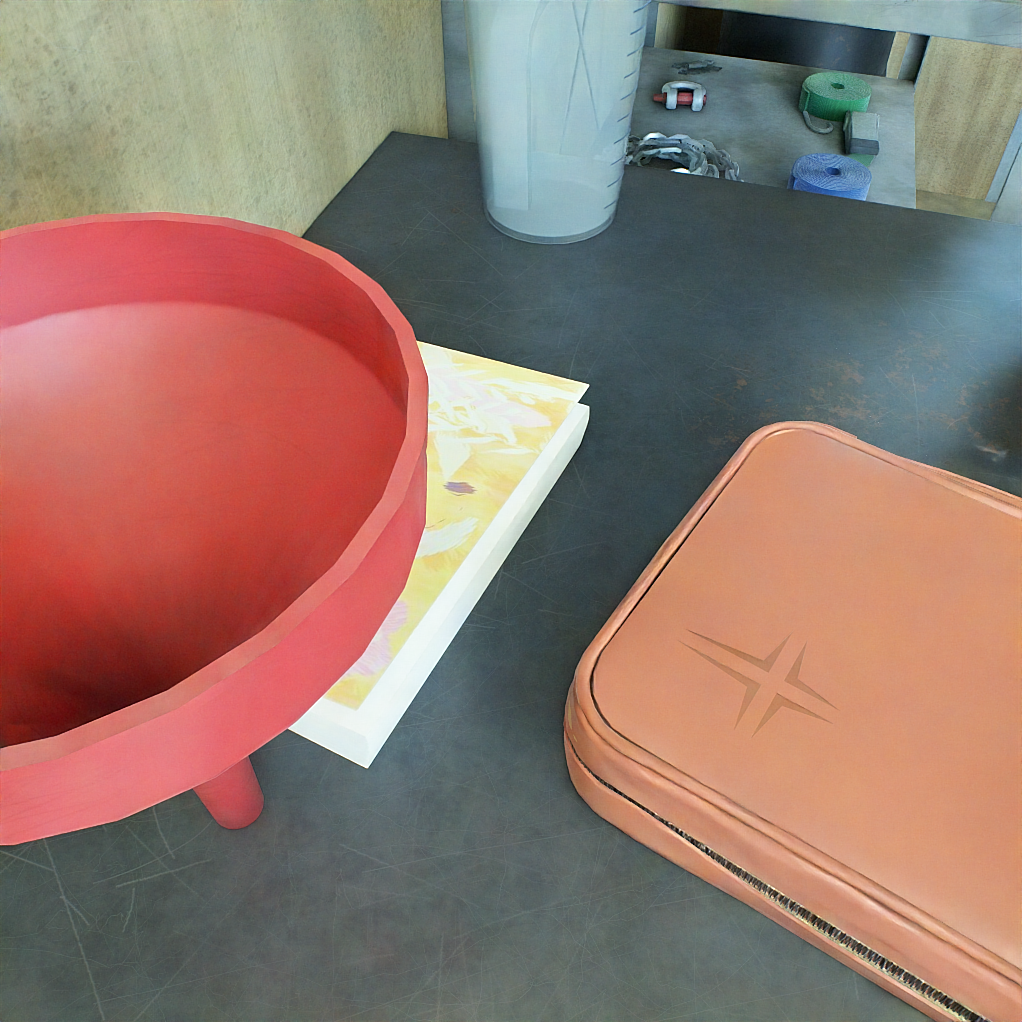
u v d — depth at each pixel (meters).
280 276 0.248
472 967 0.298
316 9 0.553
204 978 0.295
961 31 0.642
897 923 0.261
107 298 0.263
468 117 0.800
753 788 0.287
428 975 0.297
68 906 0.310
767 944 0.303
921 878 0.267
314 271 0.238
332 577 0.164
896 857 0.271
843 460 0.383
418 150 0.675
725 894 0.314
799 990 0.293
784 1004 0.290
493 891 0.315
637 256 0.579
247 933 0.305
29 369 0.262
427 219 0.609
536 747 0.352
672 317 0.536
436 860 0.322
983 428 0.473
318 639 0.169
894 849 0.272
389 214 0.614
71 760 0.142
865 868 0.270
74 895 0.313
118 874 0.318
